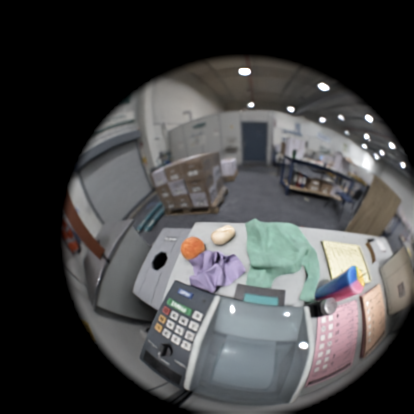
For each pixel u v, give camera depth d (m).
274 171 3.434
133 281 0.397
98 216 0.863
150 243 1.304
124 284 0.316
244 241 0.399
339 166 1.357
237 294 0.220
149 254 0.478
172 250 0.499
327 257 0.316
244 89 3.209
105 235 0.341
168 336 0.108
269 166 4.057
